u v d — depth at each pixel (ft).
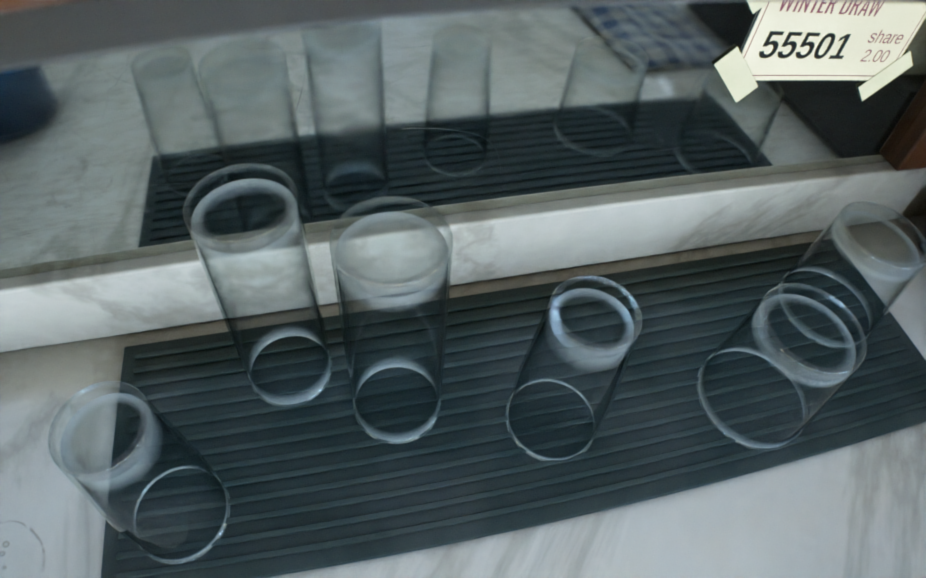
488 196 1.376
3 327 1.352
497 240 1.442
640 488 1.193
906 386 1.325
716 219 1.539
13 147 1.039
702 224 1.545
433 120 1.181
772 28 1.129
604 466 1.218
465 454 1.249
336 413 1.303
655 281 1.544
